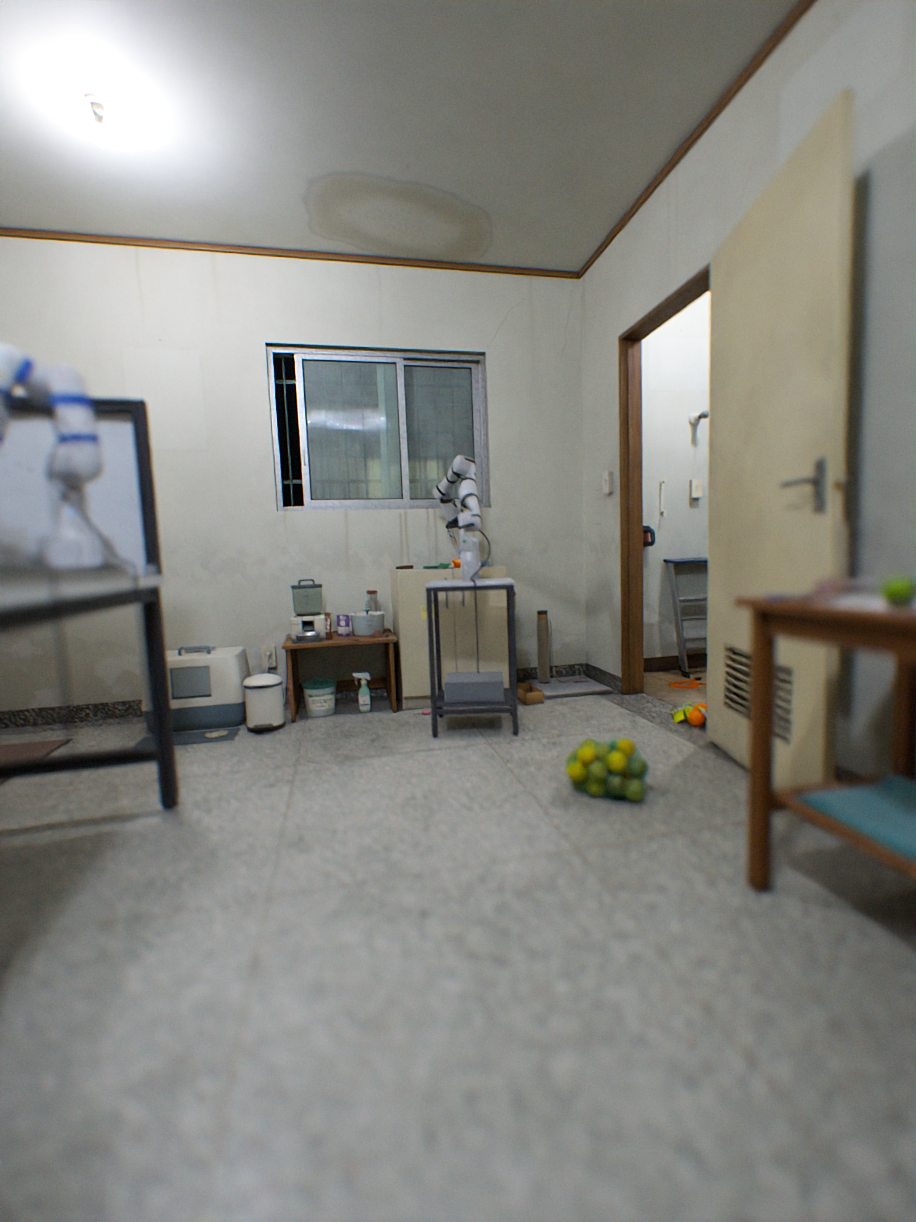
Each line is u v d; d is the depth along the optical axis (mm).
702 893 1365
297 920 1320
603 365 3296
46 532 1841
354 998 1077
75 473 1355
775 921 1253
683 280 2518
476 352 3446
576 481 3647
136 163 2425
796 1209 708
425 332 3355
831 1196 721
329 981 1124
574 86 2111
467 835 1693
